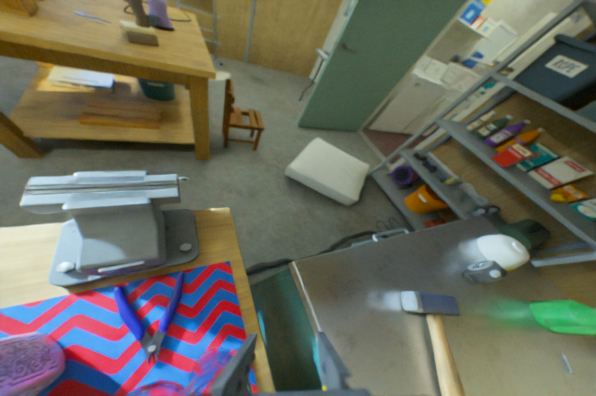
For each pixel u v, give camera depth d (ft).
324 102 7.085
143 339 0.851
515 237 4.083
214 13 7.982
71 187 0.812
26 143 3.558
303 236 4.688
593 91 3.497
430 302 1.141
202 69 3.123
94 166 4.127
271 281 1.632
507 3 8.124
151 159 4.687
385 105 8.776
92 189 0.834
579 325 1.303
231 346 0.939
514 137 4.882
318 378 1.062
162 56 2.977
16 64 5.210
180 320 0.939
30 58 2.563
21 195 3.384
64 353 0.768
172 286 1.013
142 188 0.907
